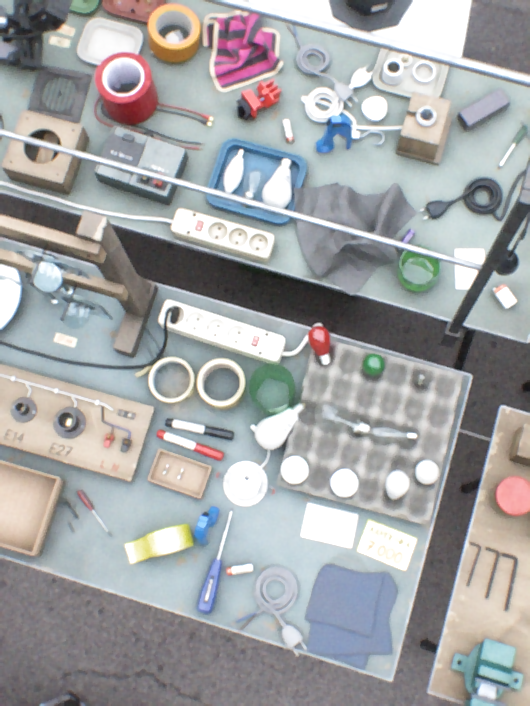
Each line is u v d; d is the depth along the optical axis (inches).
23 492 79.37
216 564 77.29
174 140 86.27
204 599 76.30
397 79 86.34
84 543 78.54
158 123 86.65
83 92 87.28
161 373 81.58
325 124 86.40
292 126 86.40
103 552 78.36
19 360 82.01
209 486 79.42
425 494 78.02
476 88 86.96
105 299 83.09
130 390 81.29
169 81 87.55
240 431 80.39
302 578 77.68
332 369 79.77
